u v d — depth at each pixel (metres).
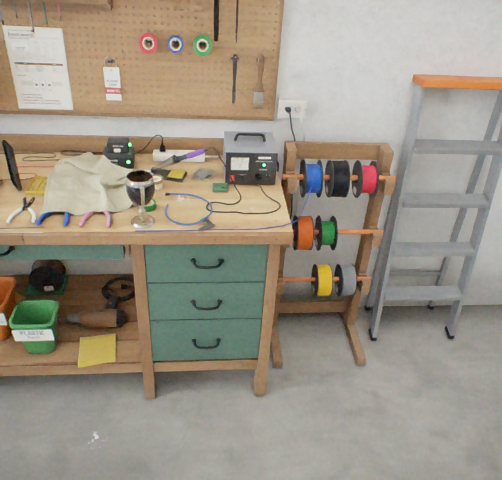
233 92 1.980
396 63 2.036
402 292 2.469
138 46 1.887
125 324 2.217
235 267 1.844
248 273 1.866
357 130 2.185
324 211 2.405
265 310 1.978
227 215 1.795
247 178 1.957
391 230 2.311
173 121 2.087
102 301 2.323
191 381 2.304
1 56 1.863
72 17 1.811
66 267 2.450
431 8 1.929
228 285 1.889
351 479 1.977
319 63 2.008
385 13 1.924
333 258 2.570
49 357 2.045
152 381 2.148
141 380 2.290
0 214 1.710
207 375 2.337
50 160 2.035
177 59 1.927
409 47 2.005
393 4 1.908
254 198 1.900
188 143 2.126
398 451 2.087
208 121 2.101
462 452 2.102
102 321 2.151
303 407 2.230
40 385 2.234
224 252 1.802
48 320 2.087
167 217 1.752
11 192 1.825
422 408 2.266
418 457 2.071
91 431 2.071
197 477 1.943
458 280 2.735
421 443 2.124
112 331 2.179
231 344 2.066
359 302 2.759
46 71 1.907
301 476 1.973
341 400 2.273
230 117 2.071
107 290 2.375
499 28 1.995
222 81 1.990
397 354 2.516
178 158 1.937
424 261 2.637
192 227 1.721
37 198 1.804
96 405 2.171
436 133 2.228
